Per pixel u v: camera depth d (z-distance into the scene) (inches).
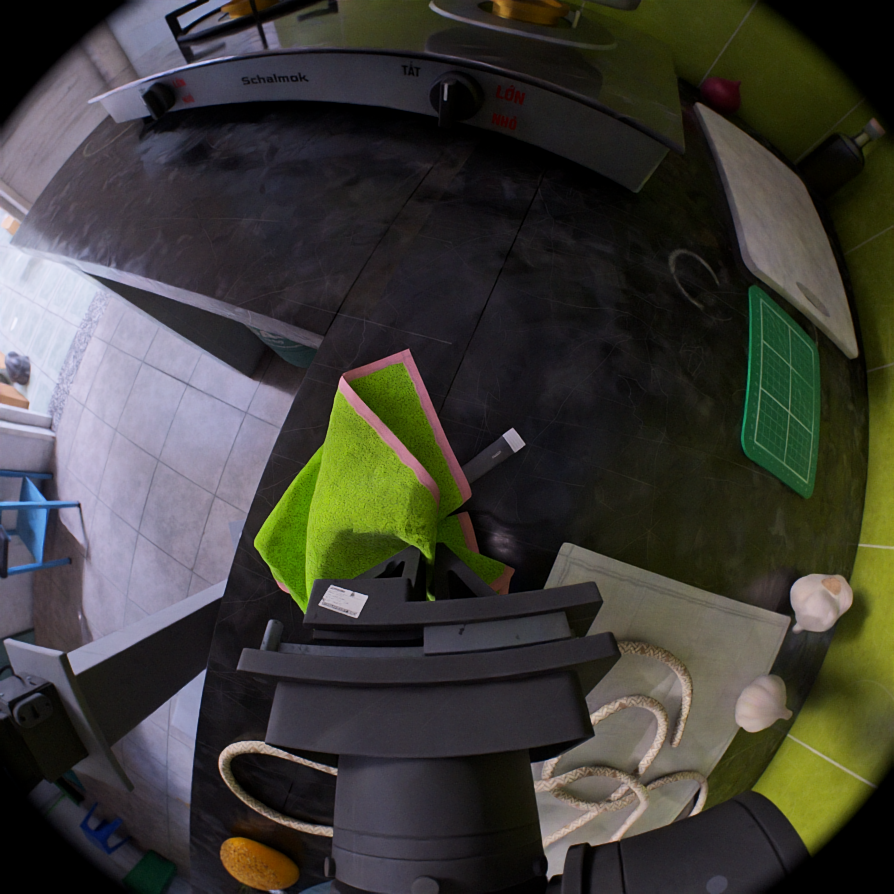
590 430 7.50
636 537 7.31
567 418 7.49
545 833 6.14
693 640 7.09
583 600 3.29
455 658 2.88
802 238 9.02
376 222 7.74
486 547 7.06
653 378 7.77
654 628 7.07
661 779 6.34
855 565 7.78
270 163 7.83
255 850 4.87
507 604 3.37
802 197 9.76
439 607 3.40
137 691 9.63
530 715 2.43
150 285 7.86
